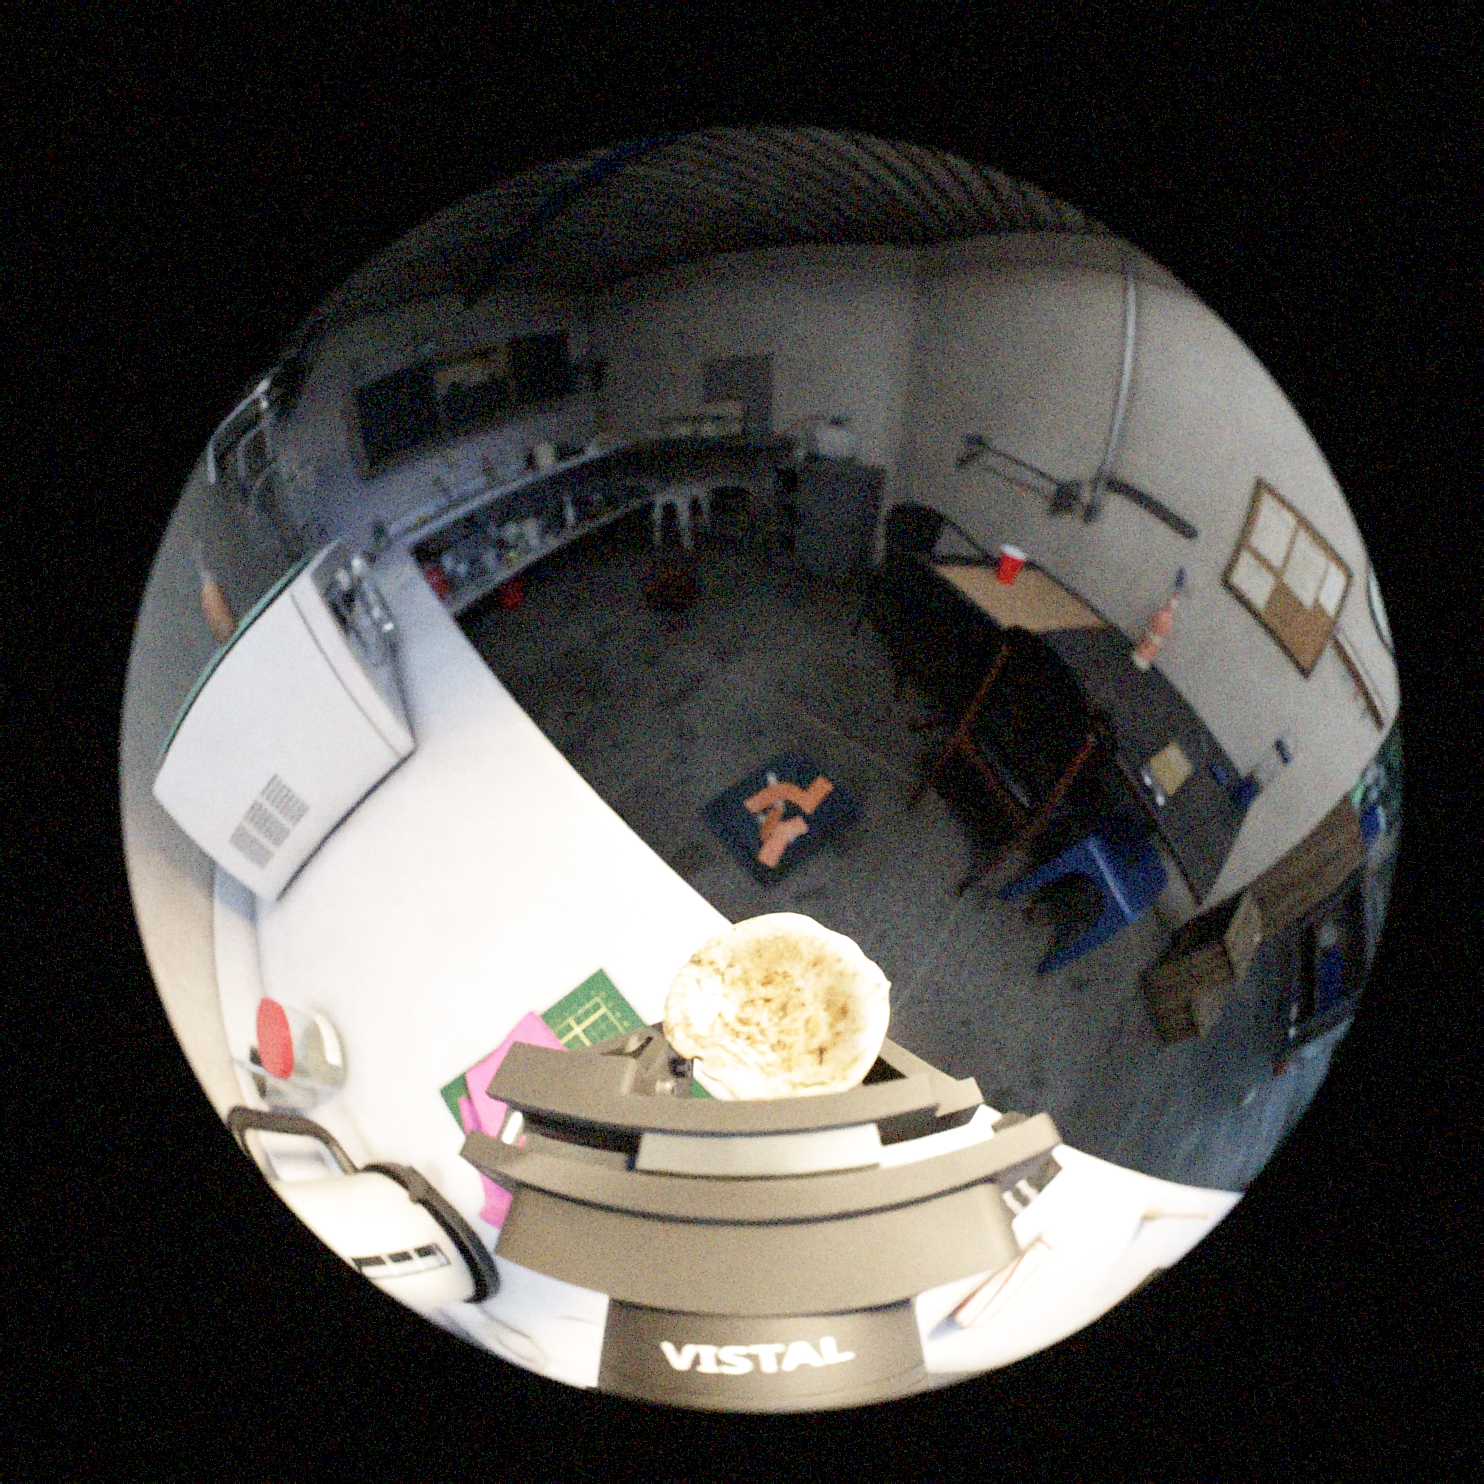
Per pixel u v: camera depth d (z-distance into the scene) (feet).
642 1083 0.203
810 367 5.483
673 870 4.186
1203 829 1.733
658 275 3.966
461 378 4.002
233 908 0.536
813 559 7.774
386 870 1.022
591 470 9.176
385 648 1.669
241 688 0.473
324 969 0.721
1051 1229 0.319
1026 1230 0.353
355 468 3.281
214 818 0.412
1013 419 3.540
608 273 3.558
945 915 3.843
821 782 4.752
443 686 1.644
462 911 0.976
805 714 5.616
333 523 3.537
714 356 5.872
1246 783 1.722
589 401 7.487
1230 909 2.237
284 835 0.807
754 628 6.936
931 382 4.470
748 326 5.000
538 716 5.619
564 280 3.336
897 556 5.582
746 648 6.557
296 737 0.782
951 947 3.622
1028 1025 2.990
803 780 4.916
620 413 7.886
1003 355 2.867
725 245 2.931
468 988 0.833
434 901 0.982
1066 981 3.213
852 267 3.060
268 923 0.721
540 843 1.140
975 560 4.040
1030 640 2.324
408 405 3.064
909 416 5.467
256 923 0.686
